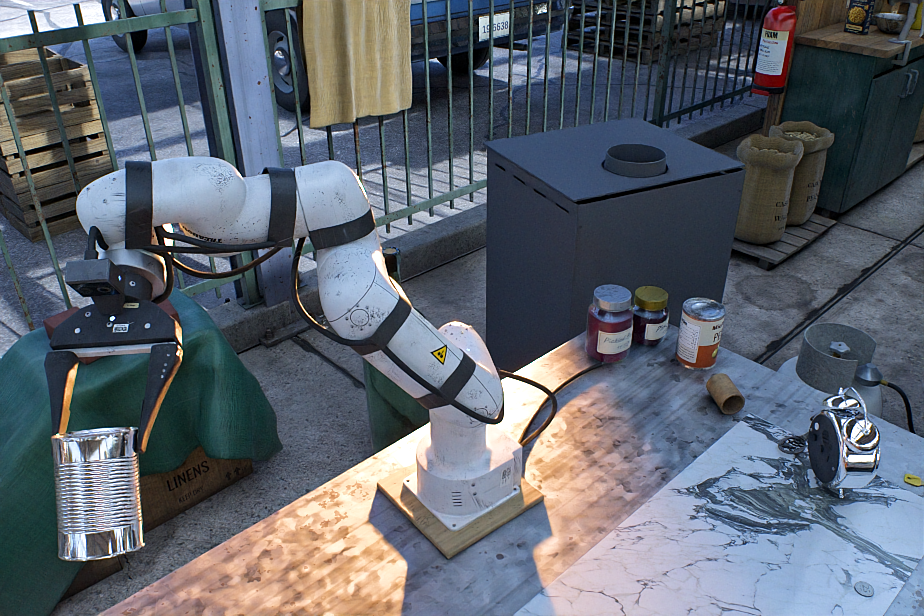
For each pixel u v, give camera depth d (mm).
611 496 1130
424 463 1074
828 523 1072
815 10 3619
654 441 1235
